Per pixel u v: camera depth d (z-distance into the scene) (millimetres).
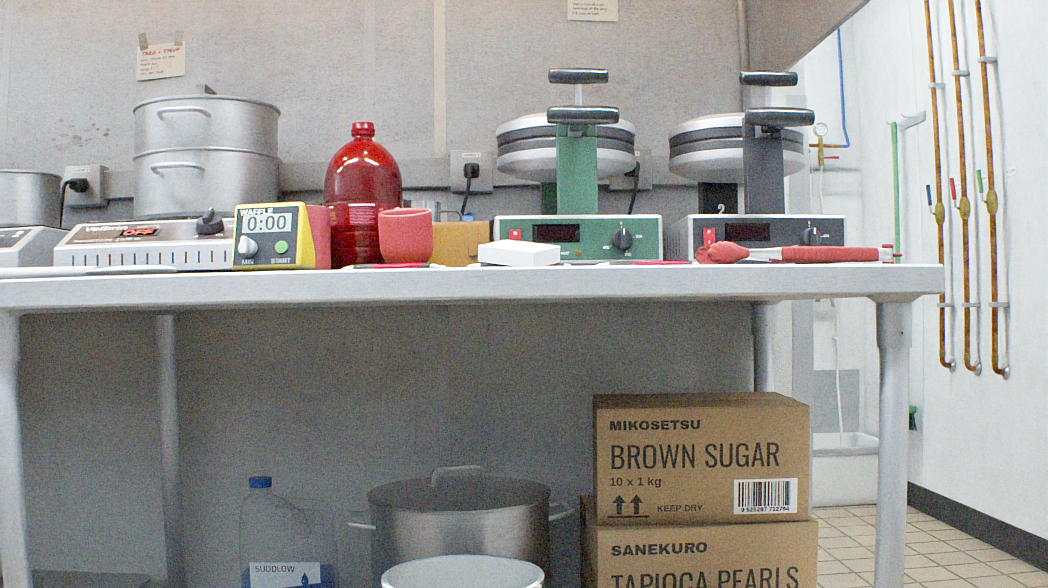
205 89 1542
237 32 1851
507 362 1876
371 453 1877
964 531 3162
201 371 1868
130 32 1848
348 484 1878
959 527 3211
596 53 1862
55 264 1294
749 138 1366
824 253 1158
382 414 1875
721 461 1512
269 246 1153
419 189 1864
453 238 1475
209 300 1111
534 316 1874
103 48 1848
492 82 1860
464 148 1863
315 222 1280
